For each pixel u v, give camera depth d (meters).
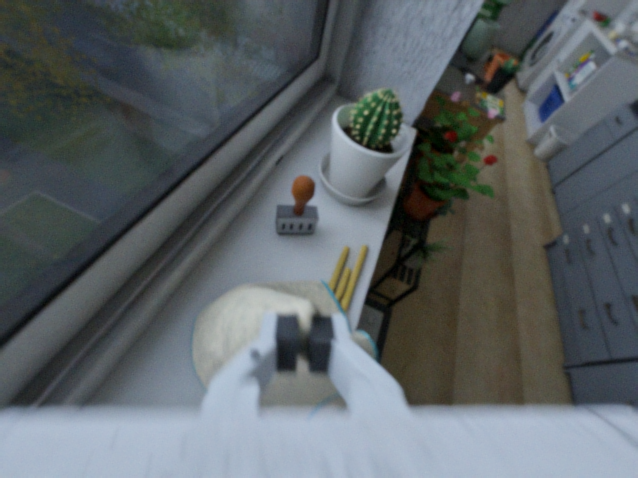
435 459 0.052
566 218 2.124
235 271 0.292
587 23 2.942
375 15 0.431
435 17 0.406
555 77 3.041
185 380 0.229
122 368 0.224
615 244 1.480
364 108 0.300
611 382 1.225
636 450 0.058
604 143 2.099
